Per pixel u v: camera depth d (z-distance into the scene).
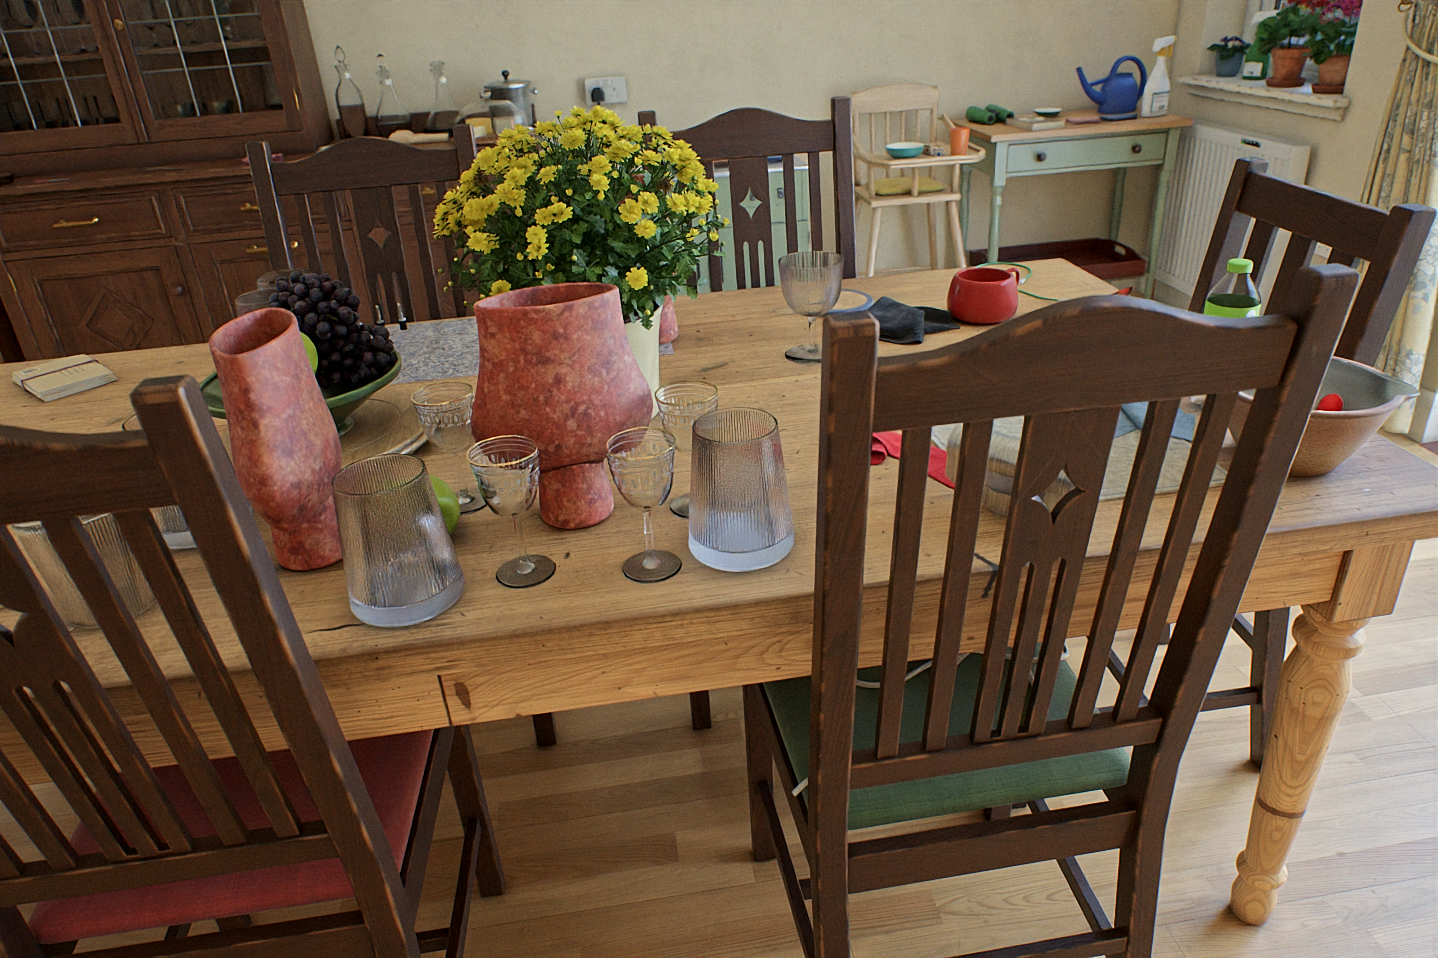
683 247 1.295
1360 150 2.920
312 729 0.858
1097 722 1.029
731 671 1.085
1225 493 0.879
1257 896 1.436
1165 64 3.796
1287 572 1.140
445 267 3.270
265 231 1.837
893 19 3.577
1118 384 0.764
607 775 1.822
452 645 0.954
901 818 1.111
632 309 1.231
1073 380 0.755
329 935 1.037
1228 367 0.771
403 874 1.093
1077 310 0.721
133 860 0.936
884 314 1.670
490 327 1.021
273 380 0.961
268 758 0.897
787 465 1.246
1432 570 2.249
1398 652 2.000
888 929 1.496
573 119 1.230
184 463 0.688
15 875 0.925
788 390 1.467
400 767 1.207
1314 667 1.240
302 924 1.041
